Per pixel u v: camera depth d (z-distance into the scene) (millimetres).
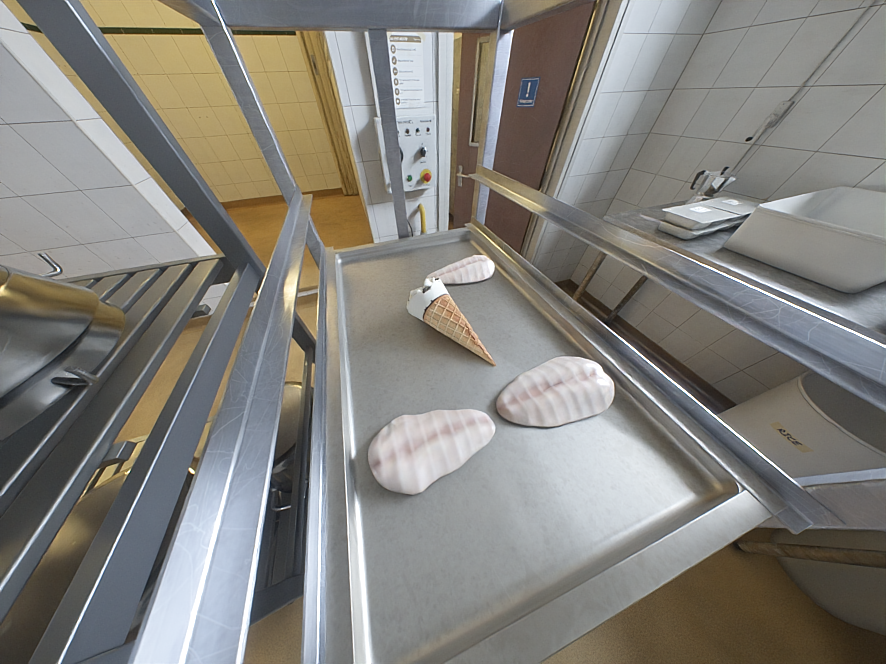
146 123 268
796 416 861
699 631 891
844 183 940
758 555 1028
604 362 244
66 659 123
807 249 743
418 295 270
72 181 877
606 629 901
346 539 148
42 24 210
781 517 151
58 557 367
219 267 389
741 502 155
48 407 207
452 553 155
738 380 1385
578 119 1302
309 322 1493
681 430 190
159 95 1908
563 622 122
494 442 202
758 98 1078
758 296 146
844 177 937
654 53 1177
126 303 316
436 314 269
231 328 321
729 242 900
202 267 374
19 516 152
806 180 1017
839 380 118
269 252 1855
